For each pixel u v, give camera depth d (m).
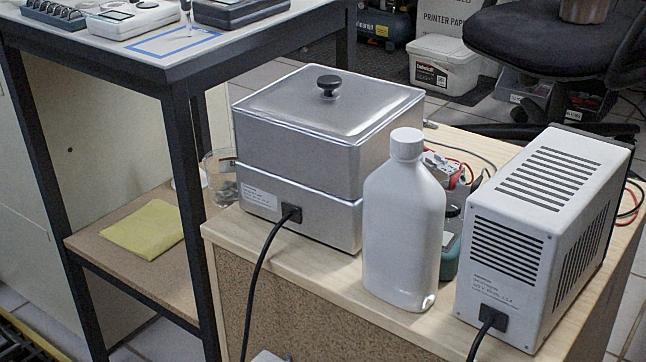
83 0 0.905
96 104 1.168
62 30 0.792
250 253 0.749
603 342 0.908
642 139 2.181
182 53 0.715
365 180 0.617
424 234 0.594
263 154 0.730
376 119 0.692
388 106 0.716
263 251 0.723
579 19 1.694
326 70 0.808
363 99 0.730
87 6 0.873
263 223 0.792
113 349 1.406
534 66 1.598
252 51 0.828
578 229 0.560
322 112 0.703
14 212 1.319
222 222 0.795
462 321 0.641
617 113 2.357
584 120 2.282
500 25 1.730
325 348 0.748
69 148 1.149
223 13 0.764
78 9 0.823
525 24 1.712
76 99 1.131
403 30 2.851
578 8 1.680
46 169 1.063
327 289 0.689
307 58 2.880
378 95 0.739
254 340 0.842
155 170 1.337
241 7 0.775
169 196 1.245
